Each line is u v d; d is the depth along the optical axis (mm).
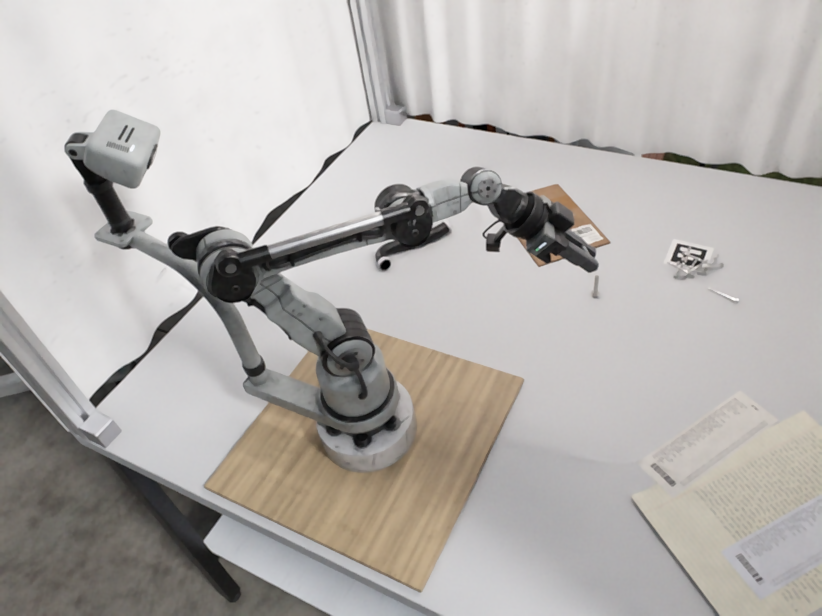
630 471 910
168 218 1173
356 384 853
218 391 1095
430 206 740
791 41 1144
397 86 1619
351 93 1575
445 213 753
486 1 1369
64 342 1046
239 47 1216
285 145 1394
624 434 952
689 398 982
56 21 892
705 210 1273
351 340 813
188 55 1109
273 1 1256
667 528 846
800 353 1015
